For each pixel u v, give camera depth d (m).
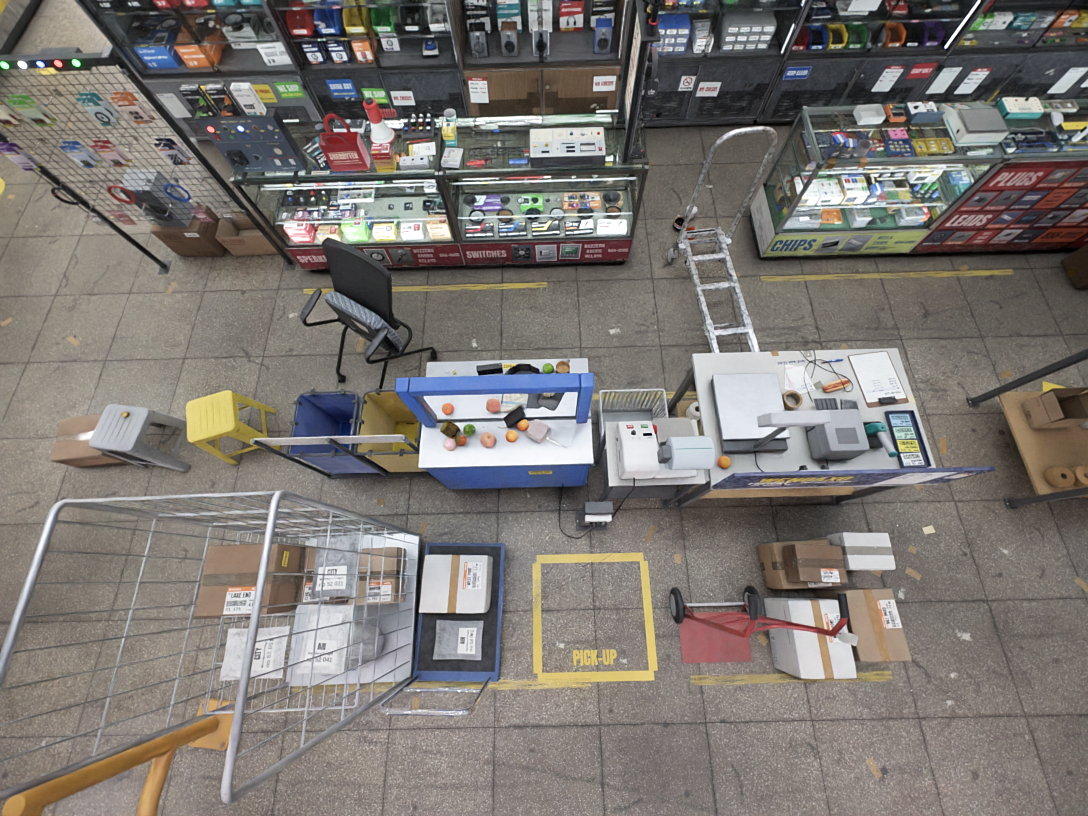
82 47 4.807
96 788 2.550
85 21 4.960
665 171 4.079
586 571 2.910
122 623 2.845
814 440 2.301
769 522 2.999
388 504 3.078
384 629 2.660
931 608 2.804
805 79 3.832
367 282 2.724
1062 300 3.552
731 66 3.744
